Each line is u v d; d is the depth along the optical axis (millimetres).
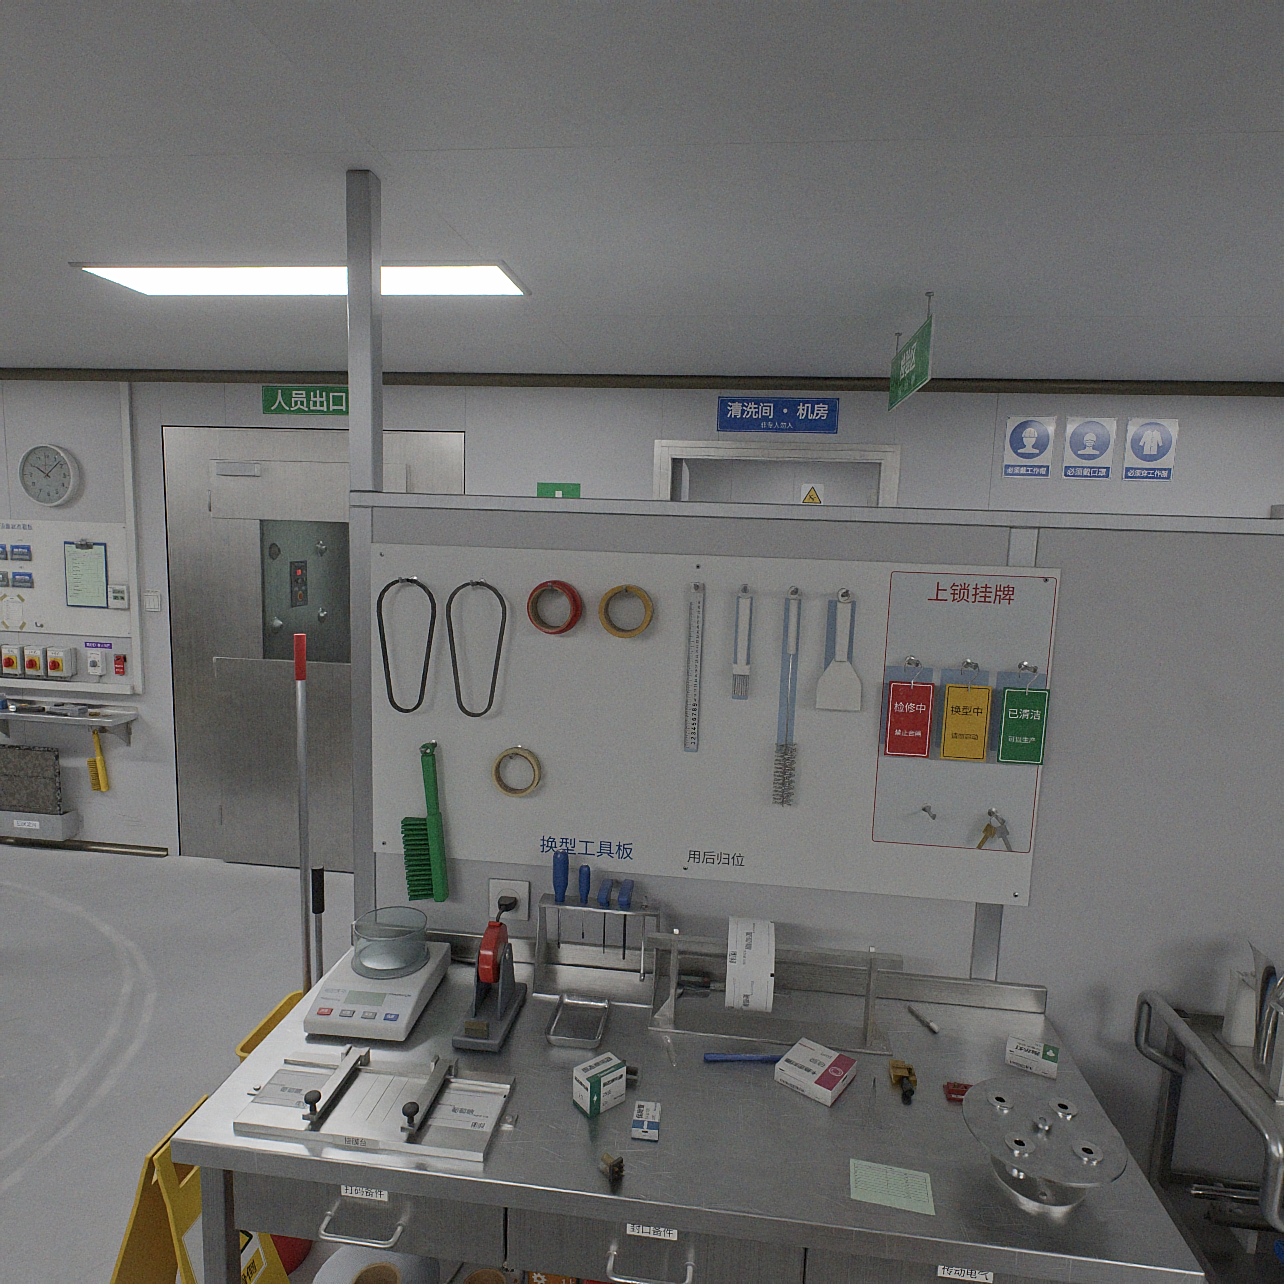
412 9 1072
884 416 3555
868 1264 1125
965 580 1513
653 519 1583
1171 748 1518
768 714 1589
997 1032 1528
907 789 1574
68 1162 2243
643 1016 1542
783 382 3579
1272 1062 1372
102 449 4022
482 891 1724
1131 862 1553
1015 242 1845
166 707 4154
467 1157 1181
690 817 1634
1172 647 1496
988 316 2472
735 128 1362
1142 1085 1603
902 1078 1373
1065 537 1495
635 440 3699
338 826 4078
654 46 1137
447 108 1327
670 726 1616
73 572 4101
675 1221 1120
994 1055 1460
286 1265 1920
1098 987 1590
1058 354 2950
